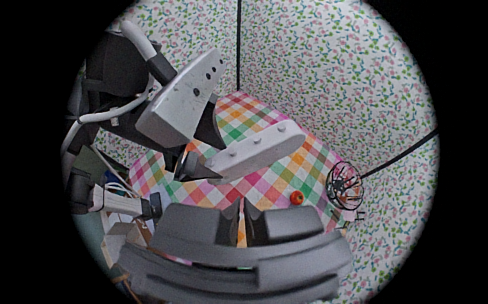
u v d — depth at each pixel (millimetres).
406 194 137
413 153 153
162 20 156
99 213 560
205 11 235
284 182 499
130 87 52
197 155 88
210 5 217
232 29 413
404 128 179
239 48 550
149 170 469
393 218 150
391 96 180
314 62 365
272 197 462
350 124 428
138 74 51
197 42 360
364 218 301
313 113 570
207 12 245
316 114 559
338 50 246
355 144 461
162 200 396
